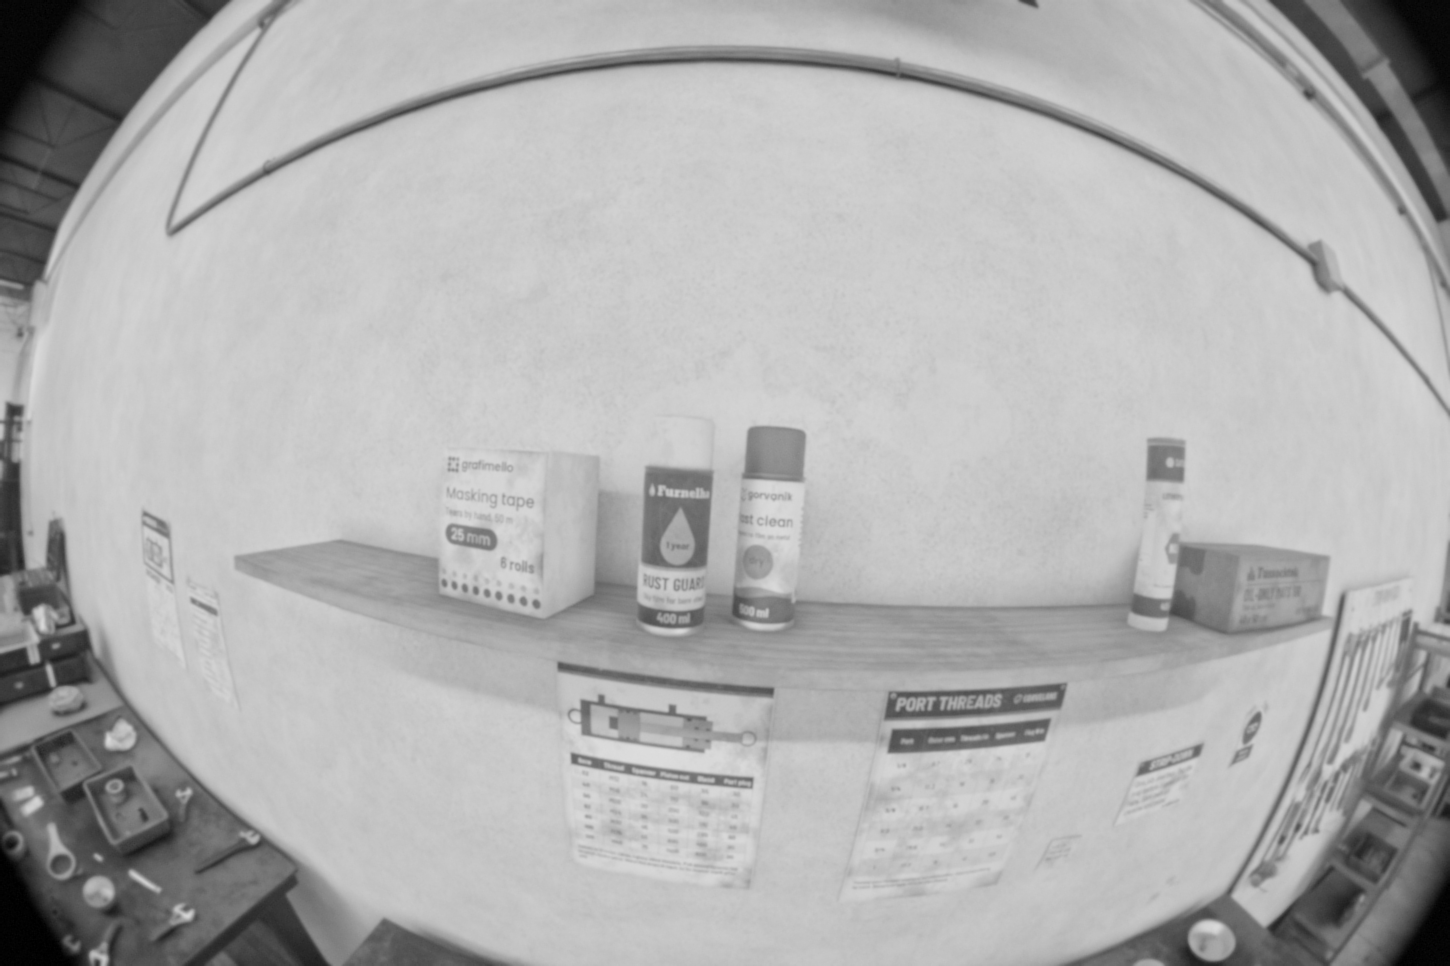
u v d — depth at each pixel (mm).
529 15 582
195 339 634
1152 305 544
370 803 623
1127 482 553
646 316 581
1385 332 462
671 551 411
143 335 657
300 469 614
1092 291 550
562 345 587
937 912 576
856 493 573
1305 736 520
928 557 570
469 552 431
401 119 596
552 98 582
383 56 599
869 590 574
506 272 589
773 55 547
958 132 554
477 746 605
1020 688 563
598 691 590
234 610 634
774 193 570
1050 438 559
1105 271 548
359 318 603
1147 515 441
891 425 569
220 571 634
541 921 611
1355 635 453
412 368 598
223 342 626
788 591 455
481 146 589
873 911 581
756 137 569
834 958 586
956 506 567
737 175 572
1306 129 466
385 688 612
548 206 585
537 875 607
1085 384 554
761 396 576
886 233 564
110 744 426
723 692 582
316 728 626
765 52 543
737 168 572
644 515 424
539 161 584
